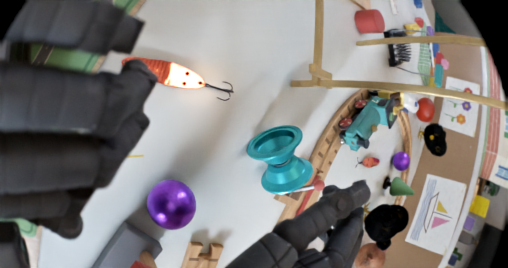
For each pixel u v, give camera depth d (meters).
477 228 1.368
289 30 0.246
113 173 0.065
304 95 0.281
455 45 0.566
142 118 0.085
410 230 0.565
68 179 0.051
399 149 0.482
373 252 0.437
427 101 0.453
